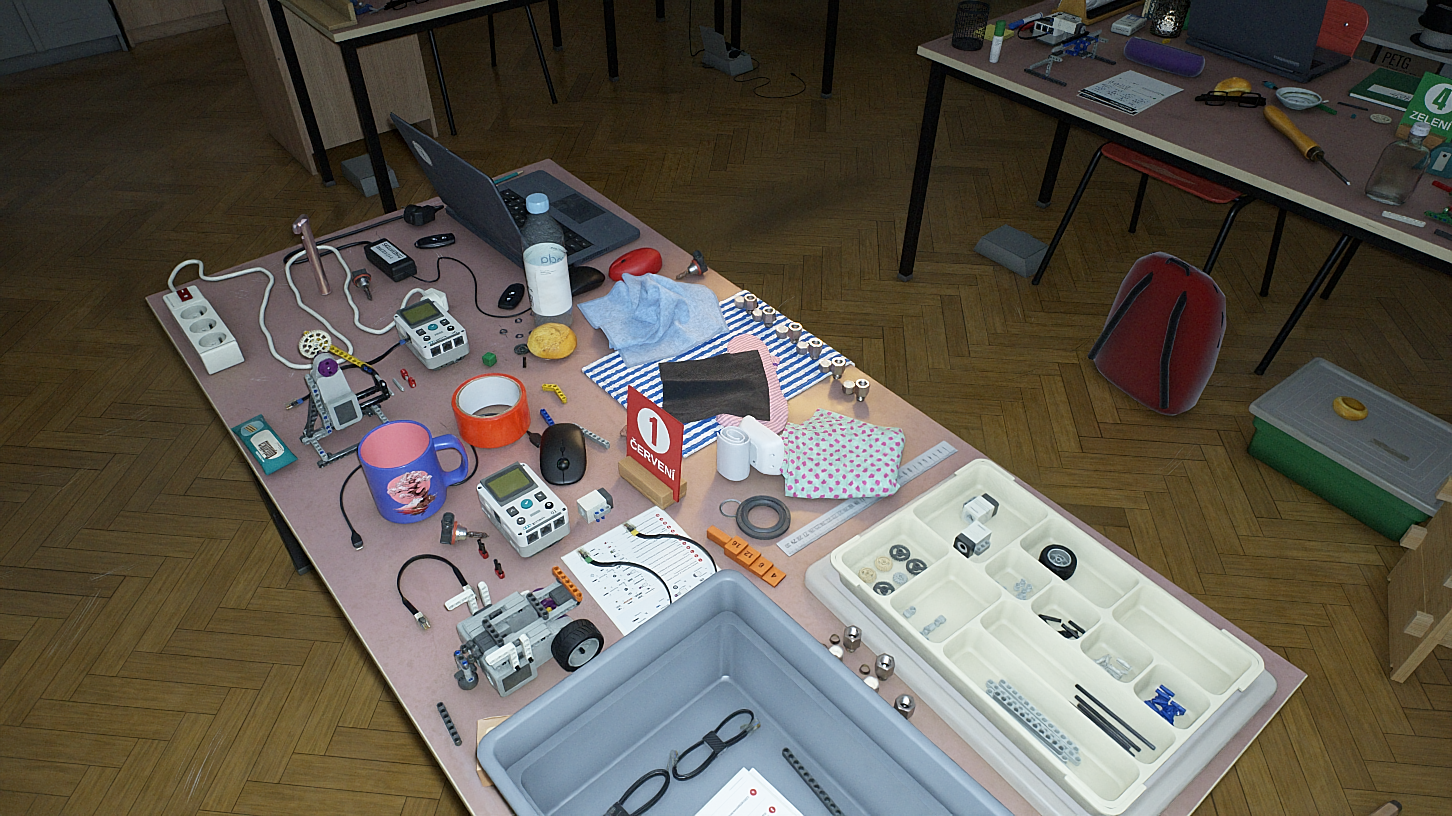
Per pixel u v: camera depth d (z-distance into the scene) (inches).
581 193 72.80
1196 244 120.46
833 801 36.33
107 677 72.94
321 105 129.32
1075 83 88.74
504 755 33.17
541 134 143.61
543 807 35.91
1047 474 89.62
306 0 104.05
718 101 152.72
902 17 181.83
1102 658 40.56
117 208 126.63
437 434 52.41
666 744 38.41
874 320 108.04
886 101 152.87
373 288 63.08
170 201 128.07
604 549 46.21
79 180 132.43
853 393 55.11
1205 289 86.95
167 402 97.10
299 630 76.22
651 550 46.17
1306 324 107.66
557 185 72.57
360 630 42.69
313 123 125.25
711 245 120.01
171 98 153.10
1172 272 88.75
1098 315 108.87
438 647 42.03
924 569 44.35
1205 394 98.42
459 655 39.35
